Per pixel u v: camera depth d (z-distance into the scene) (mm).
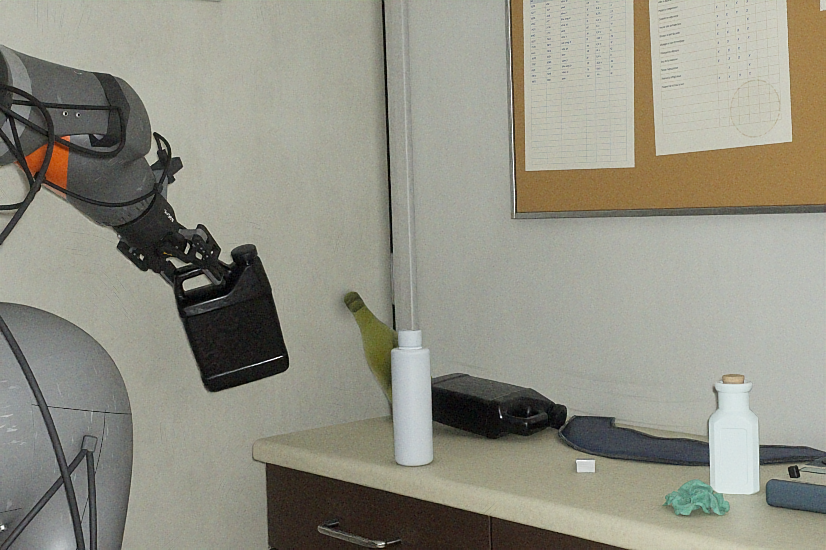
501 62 1908
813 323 1527
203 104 1864
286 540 1725
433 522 1484
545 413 1699
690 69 1627
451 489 1427
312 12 2005
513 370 1929
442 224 2033
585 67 1764
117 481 921
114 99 1391
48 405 861
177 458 1842
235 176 1906
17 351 831
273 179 1956
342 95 2051
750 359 1599
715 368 1641
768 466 1459
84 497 897
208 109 1870
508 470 1483
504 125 1911
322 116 2023
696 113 1624
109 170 1452
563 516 1295
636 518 1240
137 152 1446
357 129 2075
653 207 1688
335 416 2052
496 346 1954
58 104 1297
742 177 1578
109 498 914
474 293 1985
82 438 884
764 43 1541
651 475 1431
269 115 1949
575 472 1460
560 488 1381
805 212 1508
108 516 915
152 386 1811
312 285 2014
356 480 1562
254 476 1940
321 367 2030
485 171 1949
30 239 1676
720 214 1602
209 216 1874
